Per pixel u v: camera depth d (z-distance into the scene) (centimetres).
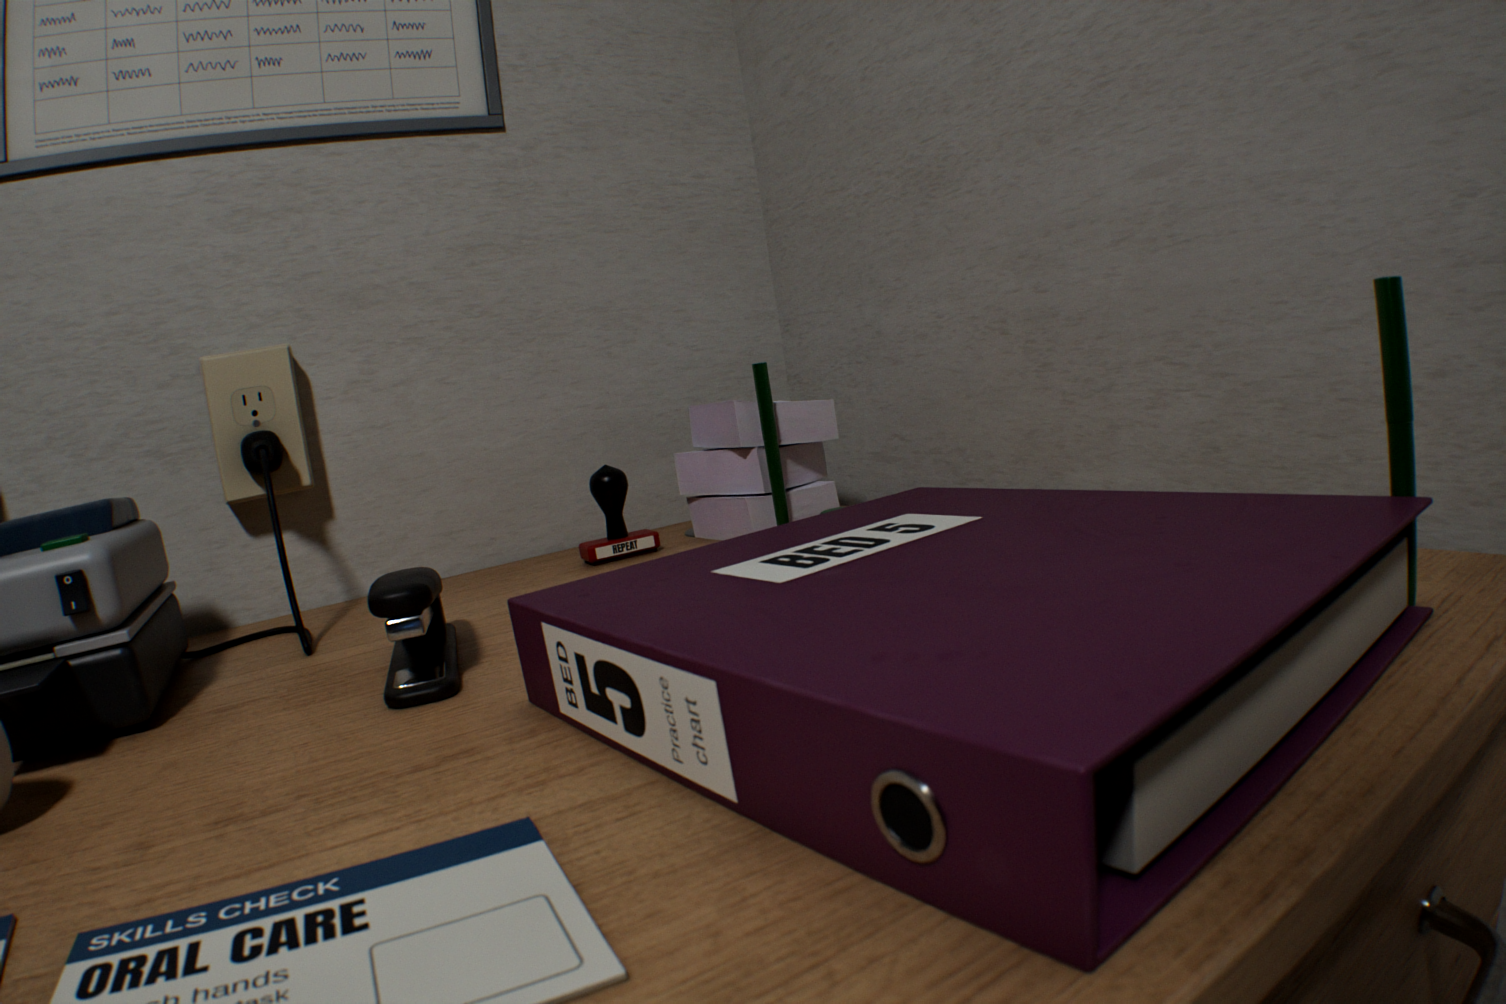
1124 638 22.8
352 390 72.4
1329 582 24.2
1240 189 50.1
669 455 89.0
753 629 29.2
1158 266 56.4
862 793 21.7
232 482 63.9
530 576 71.5
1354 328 46.1
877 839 21.7
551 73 80.1
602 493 72.2
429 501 76.6
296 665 52.1
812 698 22.6
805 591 33.3
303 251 69.4
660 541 79.4
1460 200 39.2
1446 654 28.4
